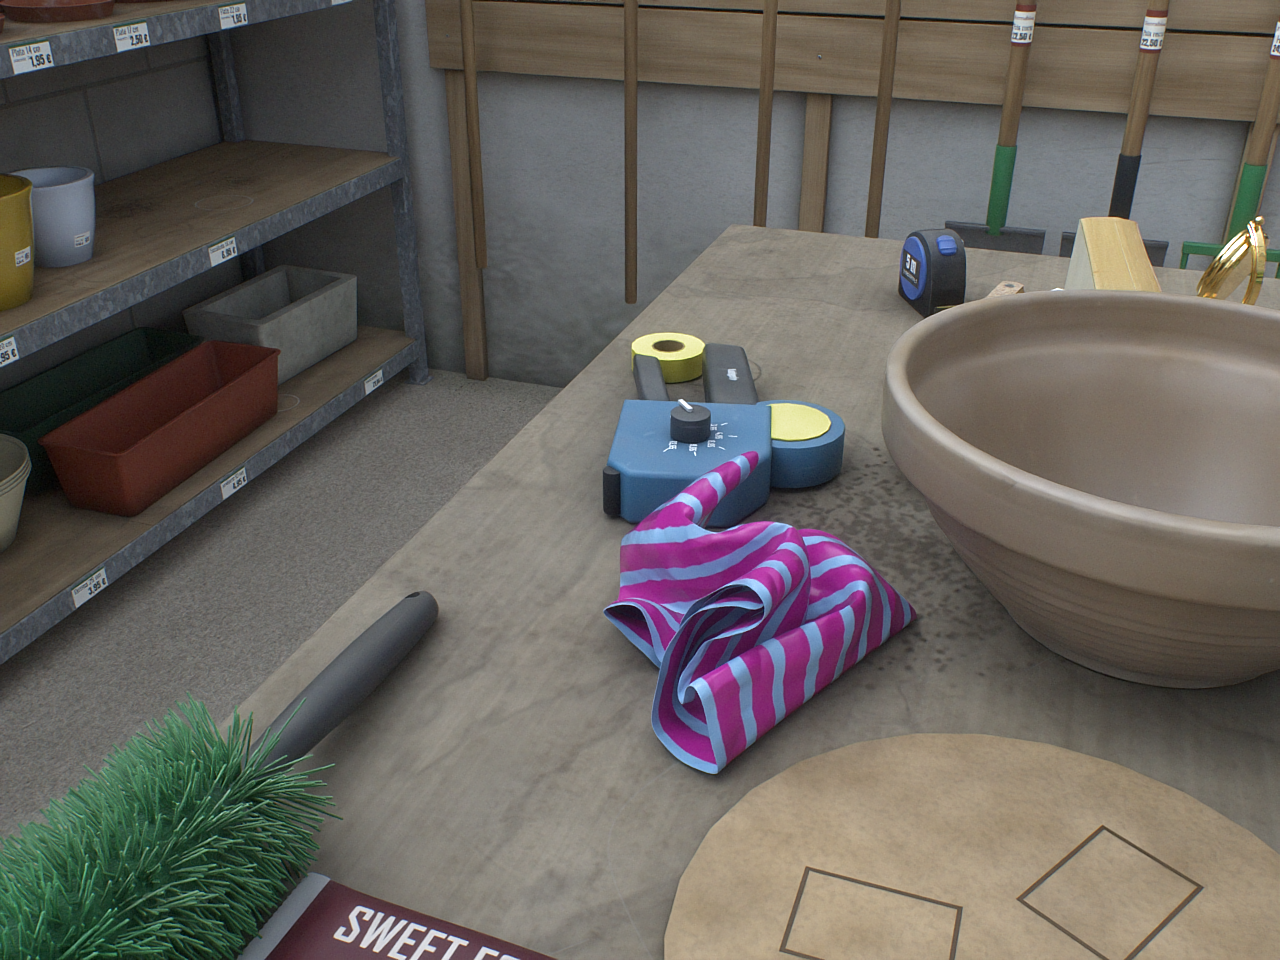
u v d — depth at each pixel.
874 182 2.339
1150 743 0.545
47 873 0.390
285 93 2.880
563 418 0.846
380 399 2.924
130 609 2.135
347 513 2.435
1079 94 2.254
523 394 2.949
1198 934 0.446
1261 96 2.104
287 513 2.435
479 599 0.647
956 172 2.435
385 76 2.666
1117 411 0.702
